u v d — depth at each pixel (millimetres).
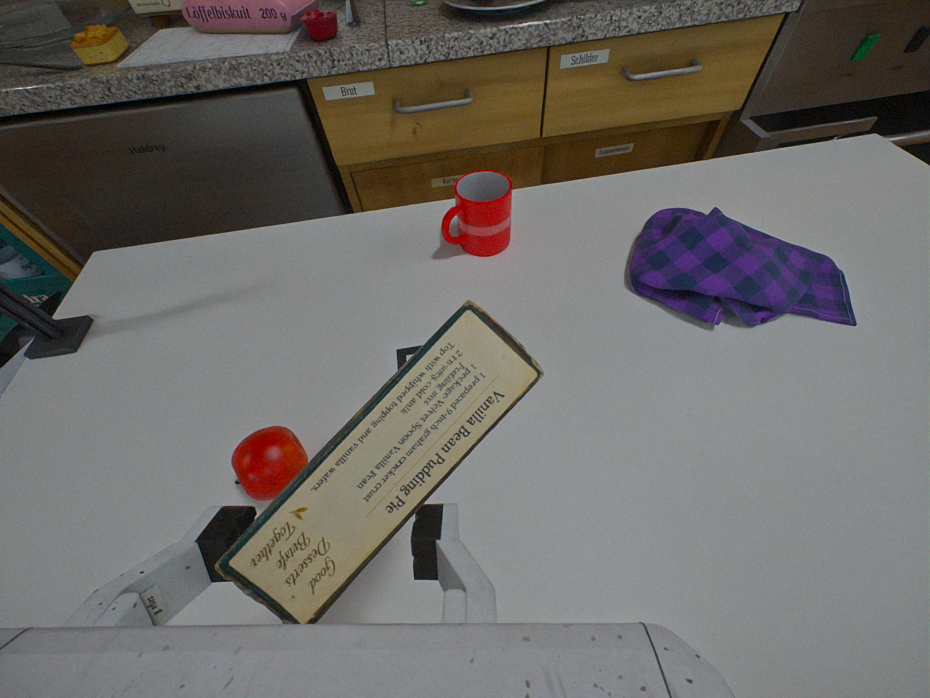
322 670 81
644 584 334
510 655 83
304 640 87
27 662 84
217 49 634
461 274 573
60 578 369
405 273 582
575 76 702
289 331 530
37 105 614
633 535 356
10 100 605
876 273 519
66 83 598
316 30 613
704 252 485
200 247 653
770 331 477
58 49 695
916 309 481
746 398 427
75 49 614
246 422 453
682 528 357
